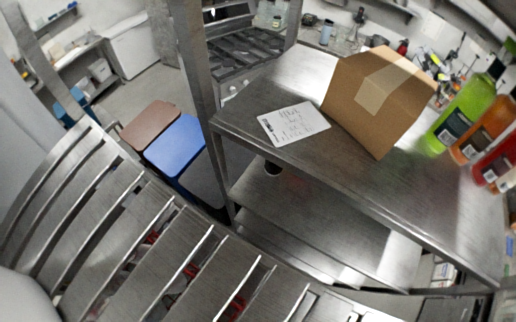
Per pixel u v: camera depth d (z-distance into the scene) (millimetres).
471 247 202
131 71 2573
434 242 225
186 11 184
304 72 445
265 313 152
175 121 1274
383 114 255
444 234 228
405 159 313
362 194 279
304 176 314
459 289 264
